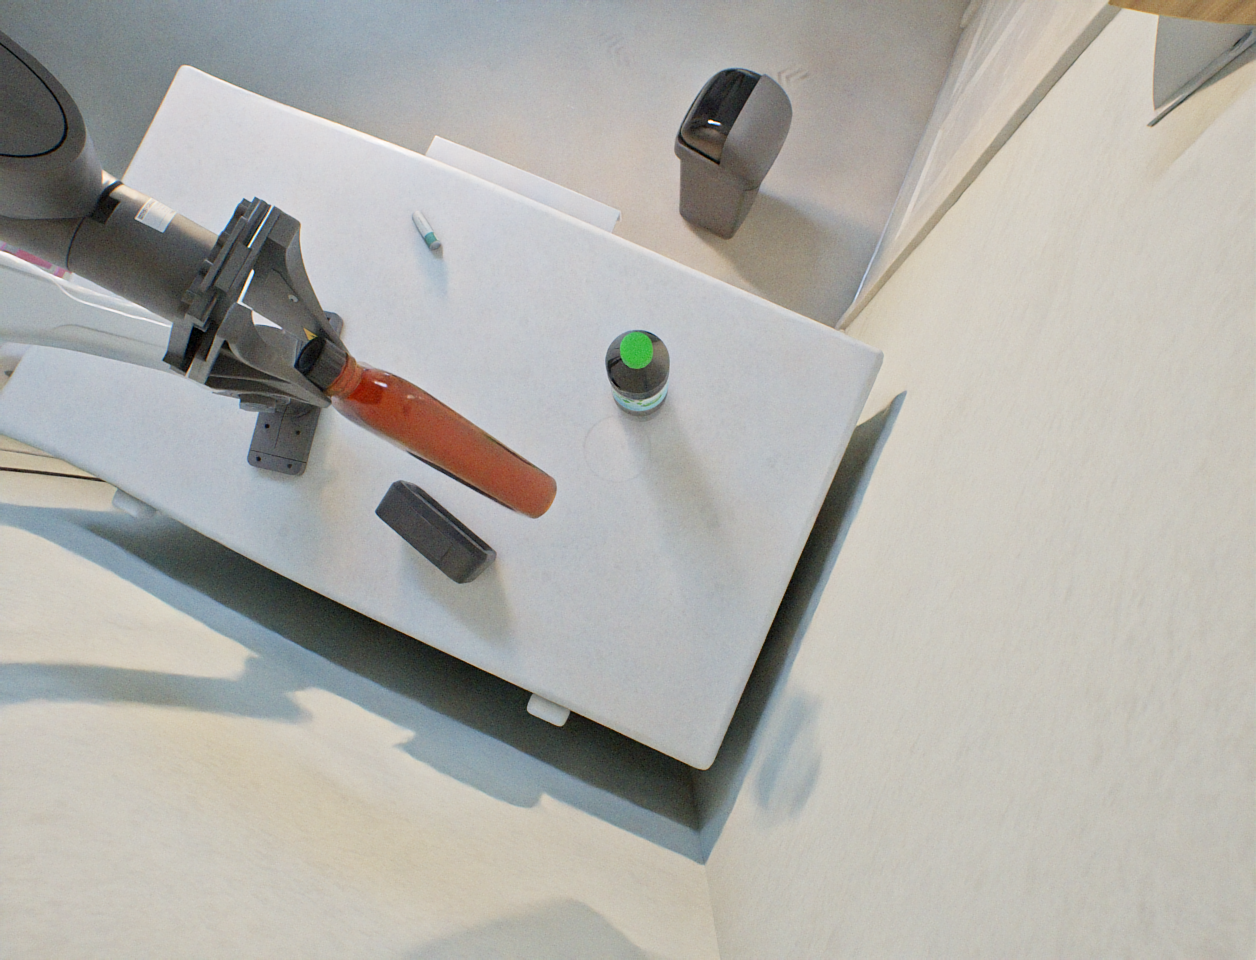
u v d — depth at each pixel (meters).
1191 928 0.211
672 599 0.803
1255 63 0.395
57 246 0.336
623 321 0.833
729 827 0.767
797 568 1.004
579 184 1.737
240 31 1.786
